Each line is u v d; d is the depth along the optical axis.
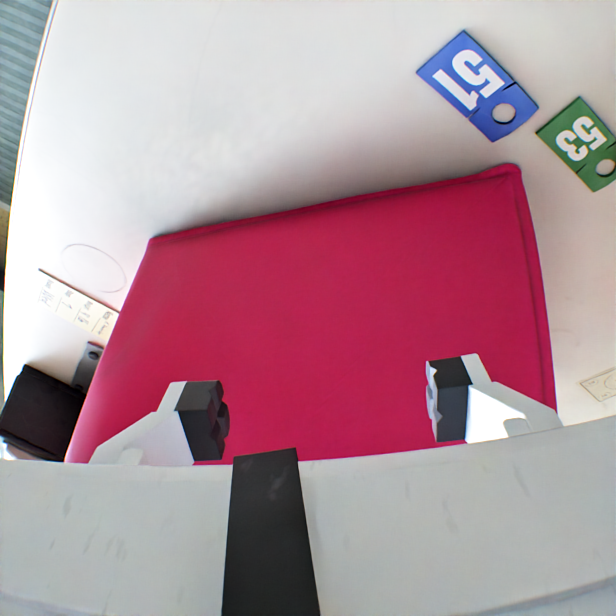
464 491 0.075
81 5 0.218
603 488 0.067
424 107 0.246
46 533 0.075
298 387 0.226
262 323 0.262
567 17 0.184
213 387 0.135
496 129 0.244
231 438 0.223
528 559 0.059
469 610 0.054
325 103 0.255
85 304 0.463
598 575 0.053
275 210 0.327
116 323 0.321
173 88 0.260
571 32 0.190
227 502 0.081
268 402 0.228
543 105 0.227
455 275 0.227
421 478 0.080
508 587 0.056
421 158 0.273
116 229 0.367
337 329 0.237
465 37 0.206
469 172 0.274
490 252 0.227
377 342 0.223
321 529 0.073
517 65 0.213
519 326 0.196
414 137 0.263
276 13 0.216
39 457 0.603
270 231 0.310
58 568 0.068
